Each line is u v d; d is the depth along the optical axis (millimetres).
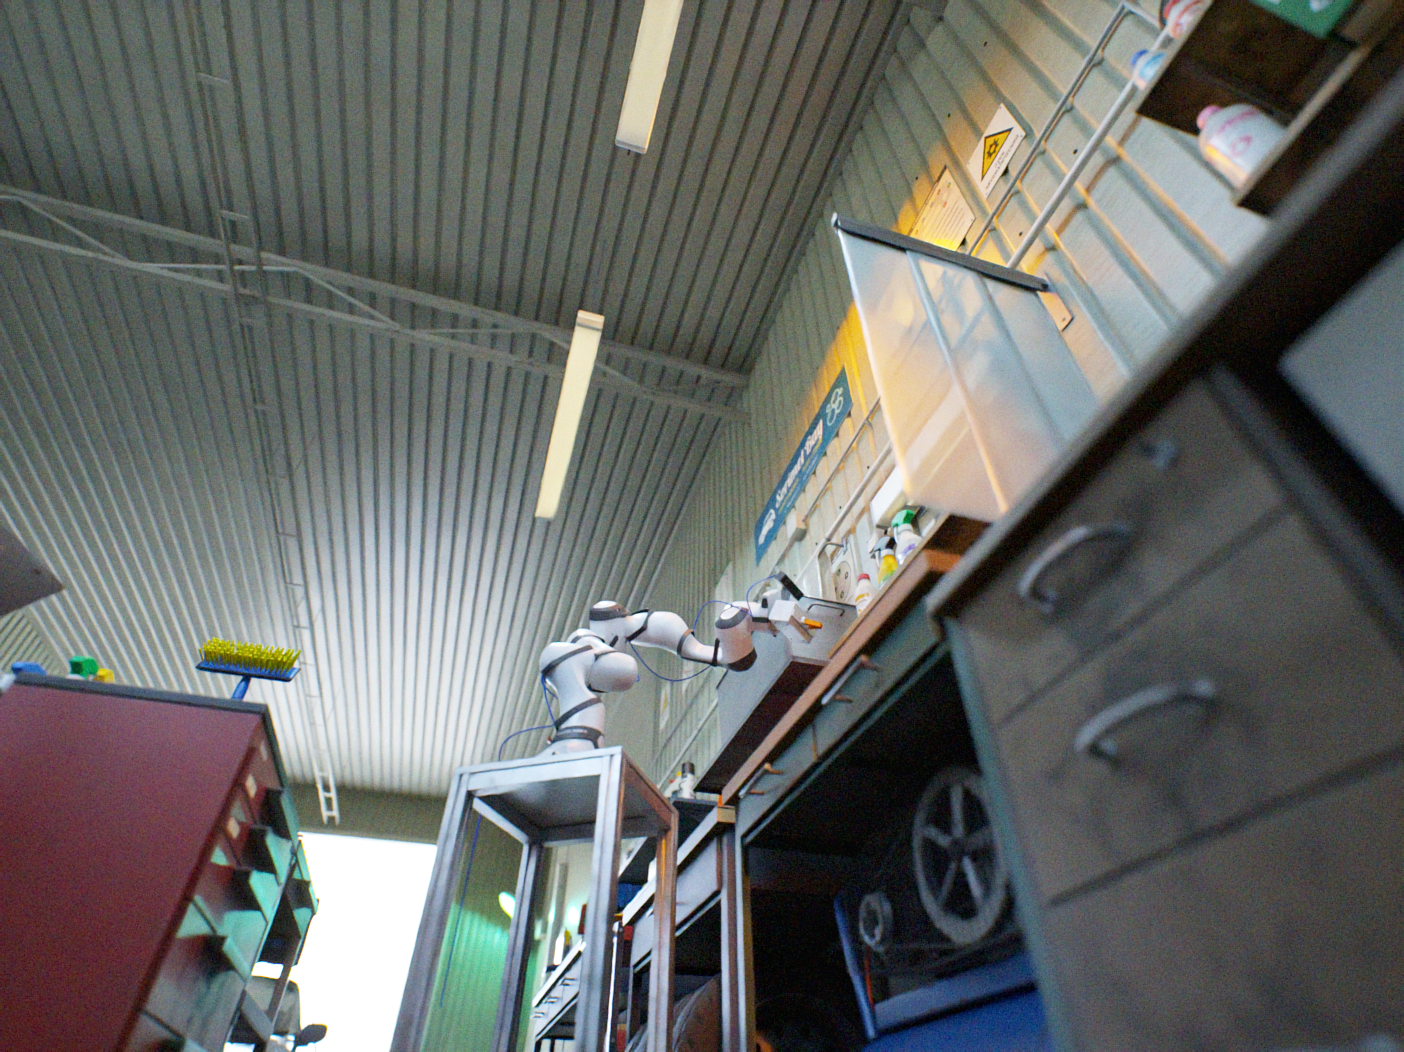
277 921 2201
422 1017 1329
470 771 1615
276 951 2400
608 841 1425
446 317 4352
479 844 9545
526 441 5079
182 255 4056
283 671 2219
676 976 2870
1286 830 499
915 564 1098
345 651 7063
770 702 2324
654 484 5395
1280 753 514
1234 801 538
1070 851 673
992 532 845
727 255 4077
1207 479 616
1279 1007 481
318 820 9169
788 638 2168
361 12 3220
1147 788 610
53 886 1116
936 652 1056
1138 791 617
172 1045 1224
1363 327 549
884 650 1178
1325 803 480
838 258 3477
